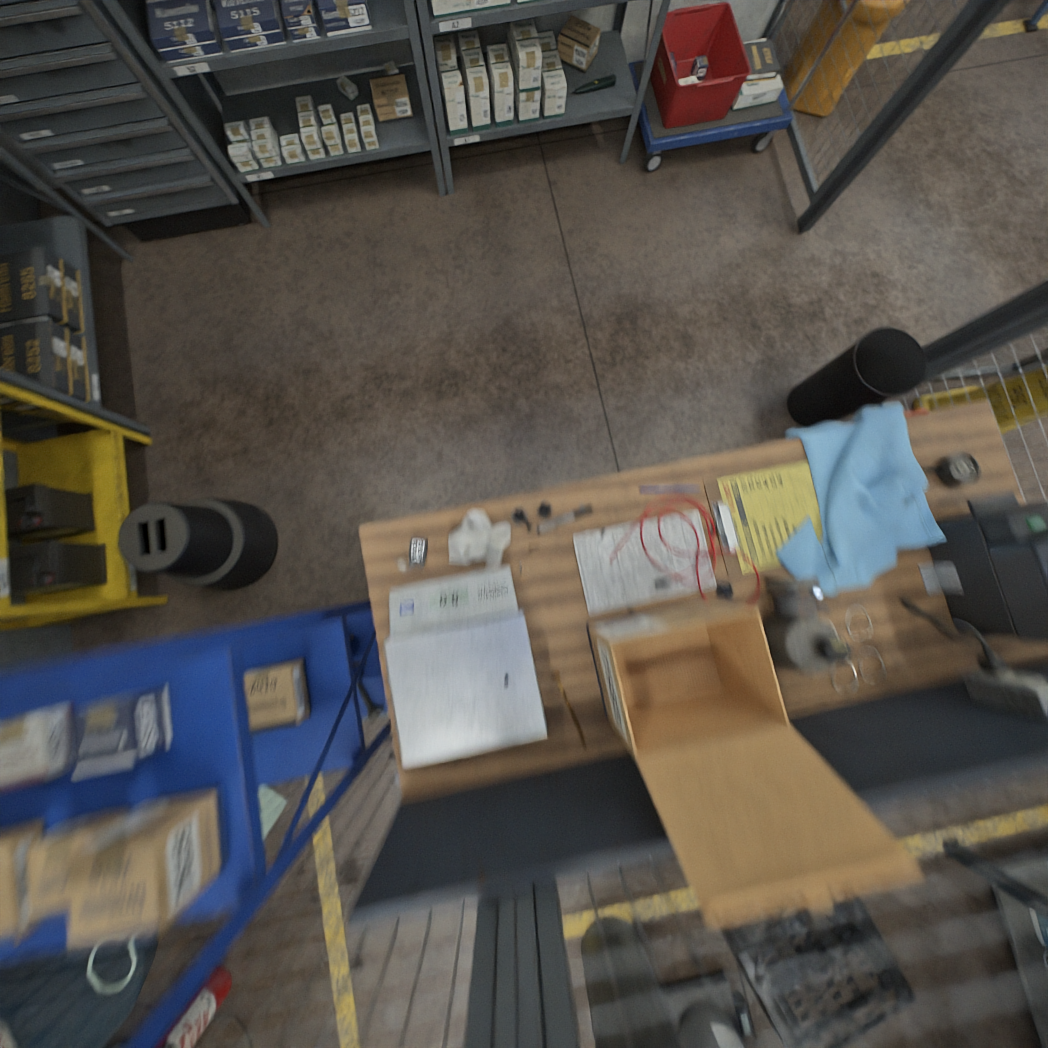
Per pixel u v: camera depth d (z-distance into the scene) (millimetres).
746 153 1953
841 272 1880
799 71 1859
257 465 1761
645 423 1790
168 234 1862
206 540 1396
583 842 550
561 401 1801
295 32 1293
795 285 1872
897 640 802
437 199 1918
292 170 1679
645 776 566
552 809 638
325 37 1317
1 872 541
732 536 817
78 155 1469
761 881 437
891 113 1440
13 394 1277
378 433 1780
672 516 830
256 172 1661
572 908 1558
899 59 2020
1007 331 1251
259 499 1743
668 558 816
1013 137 1969
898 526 797
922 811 1604
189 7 1257
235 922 531
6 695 347
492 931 483
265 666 1023
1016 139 1968
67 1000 1068
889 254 1892
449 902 507
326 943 1540
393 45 1664
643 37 1807
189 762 601
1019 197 1931
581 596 810
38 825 580
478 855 567
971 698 700
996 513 721
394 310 1849
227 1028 1505
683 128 1775
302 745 1001
